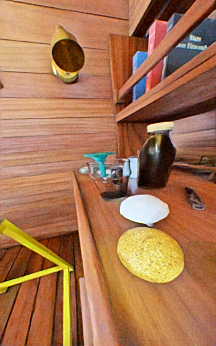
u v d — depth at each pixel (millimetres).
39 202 725
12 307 575
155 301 95
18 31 320
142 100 328
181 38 206
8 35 320
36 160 555
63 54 312
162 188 324
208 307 89
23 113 433
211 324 81
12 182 595
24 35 326
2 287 587
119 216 212
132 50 389
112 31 362
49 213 811
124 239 134
